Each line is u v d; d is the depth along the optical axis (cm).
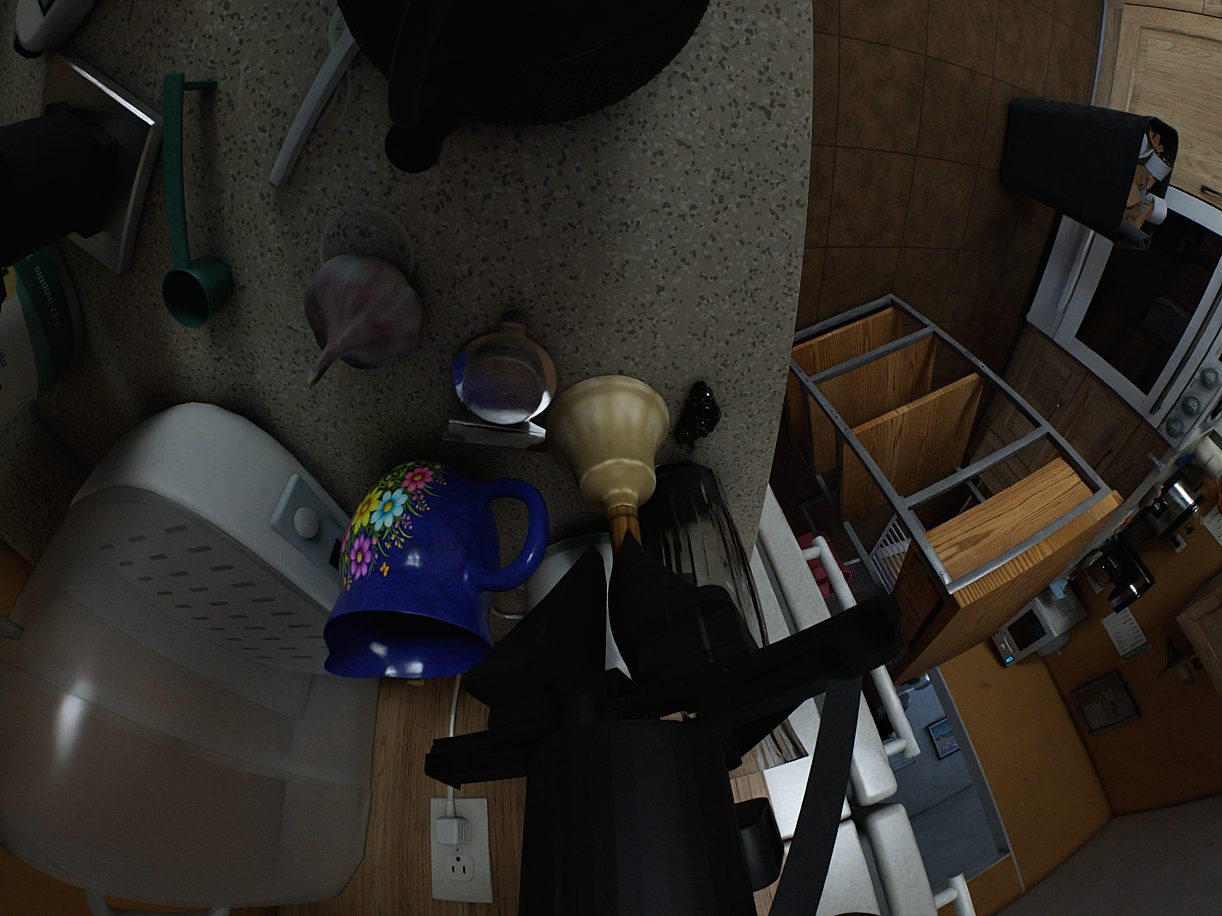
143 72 5.9
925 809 337.1
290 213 13.5
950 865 168.3
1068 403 115.4
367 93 11.1
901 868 25.0
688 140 15.0
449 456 25.8
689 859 6.1
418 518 19.5
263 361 18.2
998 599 66.1
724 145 15.3
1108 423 97.0
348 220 14.7
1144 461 82.3
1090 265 86.1
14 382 7.3
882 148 84.5
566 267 18.6
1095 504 53.4
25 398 8.5
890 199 95.6
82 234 7.9
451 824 29.9
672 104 13.8
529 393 21.5
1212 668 53.0
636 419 23.3
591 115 13.8
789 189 17.0
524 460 27.1
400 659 21.9
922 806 341.0
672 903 5.2
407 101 5.4
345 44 8.9
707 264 19.5
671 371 24.0
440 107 9.1
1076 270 91.6
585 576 16.6
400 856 29.1
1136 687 102.7
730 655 9.2
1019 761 140.2
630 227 17.7
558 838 6.7
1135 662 106.5
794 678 9.9
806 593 49.5
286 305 16.5
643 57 9.2
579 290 19.6
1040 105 59.2
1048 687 161.8
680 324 21.8
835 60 67.6
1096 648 134.2
